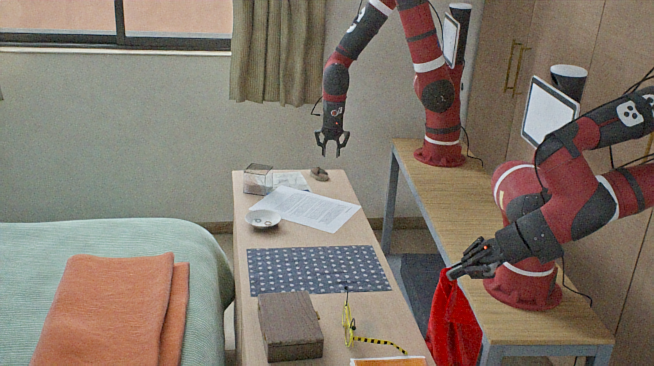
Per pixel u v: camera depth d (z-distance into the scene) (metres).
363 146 3.301
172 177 3.205
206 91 3.051
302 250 1.774
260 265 1.690
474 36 3.149
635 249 1.968
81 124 3.021
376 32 2.328
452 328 1.395
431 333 1.389
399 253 3.302
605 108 1.290
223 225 3.361
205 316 1.814
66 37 2.940
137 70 2.958
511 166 1.531
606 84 2.101
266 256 1.734
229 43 3.038
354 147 3.296
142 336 1.617
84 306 1.726
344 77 2.252
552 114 1.508
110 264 1.922
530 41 2.600
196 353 1.646
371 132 3.276
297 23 2.811
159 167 3.172
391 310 1.540
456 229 2.028
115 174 3.151
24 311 1.755
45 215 3.182
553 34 2.424
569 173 1.224
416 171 2.446
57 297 1.736
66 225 2.185
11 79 2.886
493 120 2.956
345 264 1.719
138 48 2.971
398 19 3.053
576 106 1.396
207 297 1.914
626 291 2.014
